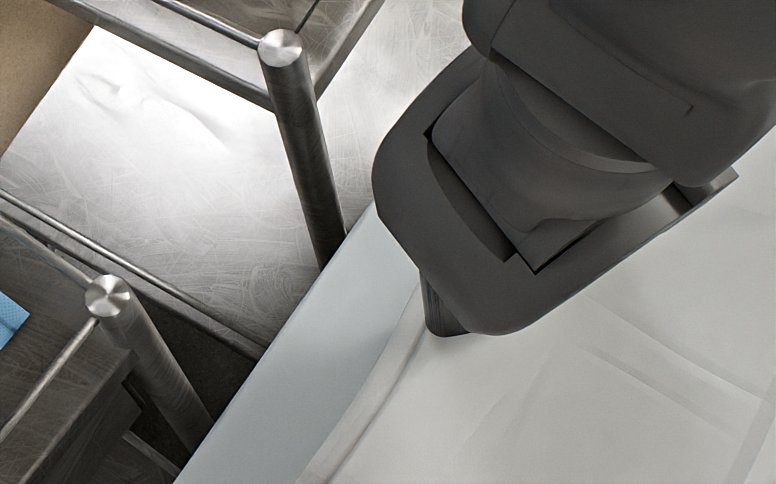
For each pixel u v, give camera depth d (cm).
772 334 64.8
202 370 161.2
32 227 143.6
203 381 160.7
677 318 66.0
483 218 51.4
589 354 66.4
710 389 64.5
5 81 181.7
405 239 56.1
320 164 80.9
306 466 67.4
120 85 147.4
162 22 78.5
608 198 42.2
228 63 76.6
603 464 64.4
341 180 137.7
